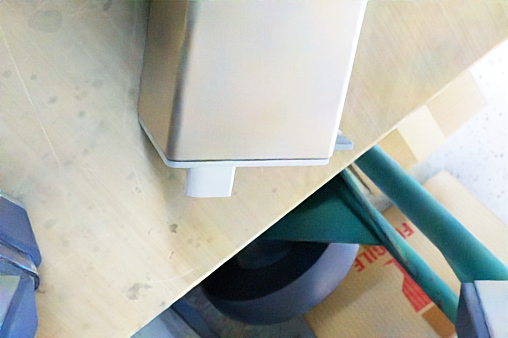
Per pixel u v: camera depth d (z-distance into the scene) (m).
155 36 0.228
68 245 0.254
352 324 1.427
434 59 0.276
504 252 1.402
